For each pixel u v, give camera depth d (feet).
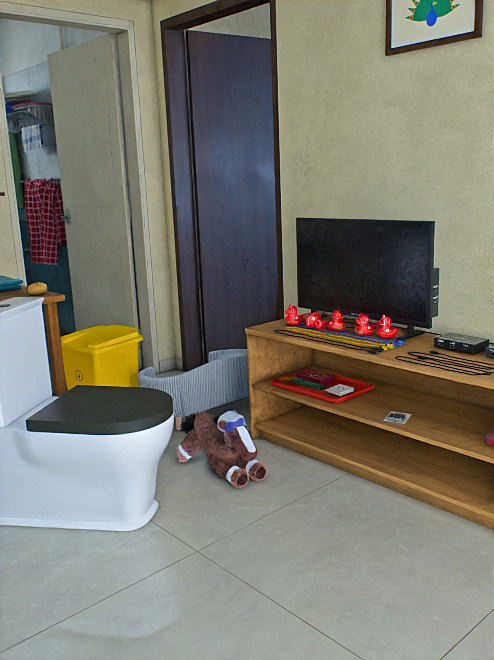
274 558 6.894
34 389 8.009
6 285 9.748
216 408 11.460
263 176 14.000
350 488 8.357
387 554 6.884
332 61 9.396
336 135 9.592
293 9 9.756
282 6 9.905
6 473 7.607
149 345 13.593
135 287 14.621
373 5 8.718
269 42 13.512
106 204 13.632
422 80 8.384
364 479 8.587
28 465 7.501
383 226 8.669
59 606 6.251
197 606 6.170
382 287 8.869
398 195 8.981
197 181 13.081
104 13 11.711
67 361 11.268
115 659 5.527
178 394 10.260
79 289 15.171
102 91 12.946
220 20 13.458
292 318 9.551
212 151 13.164
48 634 5.868
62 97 14.086
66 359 11.272
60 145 14.548
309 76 9.766
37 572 6.815
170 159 12.769
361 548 7.013
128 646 5.675
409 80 8.524
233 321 14.193
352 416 8.415
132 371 11.491
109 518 7.618
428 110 8.400
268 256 14.448
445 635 5.654
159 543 7.267
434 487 7.766
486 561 6.692
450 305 8.692
